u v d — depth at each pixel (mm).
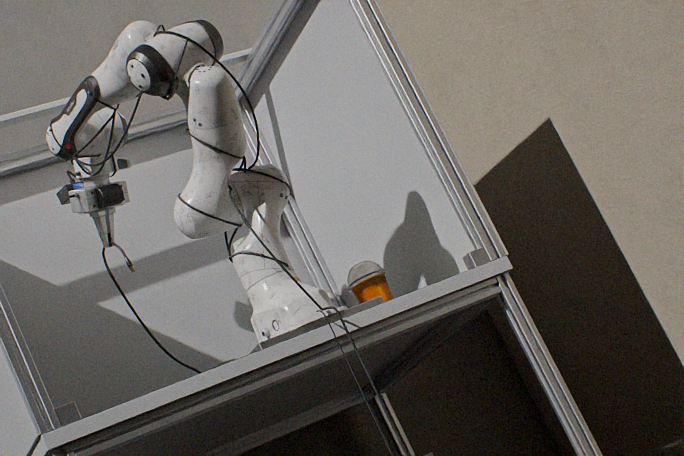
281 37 3551
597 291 3582
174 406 2626
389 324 2849
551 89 3505
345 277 3661
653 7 3130
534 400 3956
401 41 3997
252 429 3423
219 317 3614
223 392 2678
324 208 3645
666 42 3127
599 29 3296
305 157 3650
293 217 3756
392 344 3196
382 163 3326
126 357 3486
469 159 3885
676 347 3391
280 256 2931
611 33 3266
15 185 3562
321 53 3416
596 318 3617
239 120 2893
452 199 3039
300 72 3536
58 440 2517
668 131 3202
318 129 3545
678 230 3268
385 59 3100
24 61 3798
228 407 2963
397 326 2854
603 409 3703
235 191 2950
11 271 3471
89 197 3245
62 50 3854
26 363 2551
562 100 3482
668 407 3480
